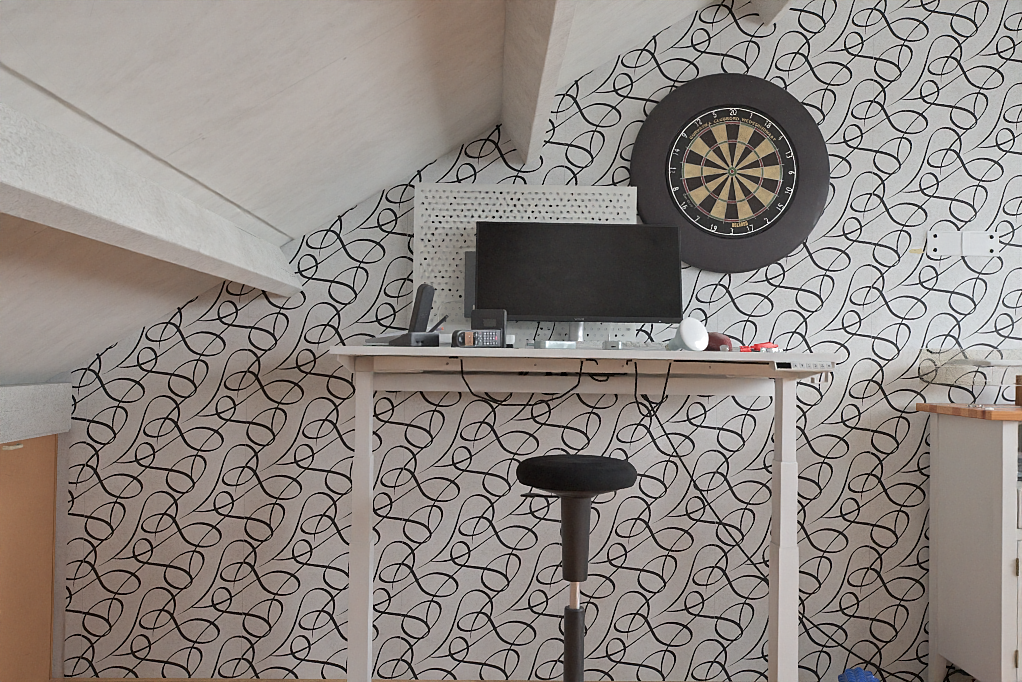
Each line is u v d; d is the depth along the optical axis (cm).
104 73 131.6
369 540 255.6
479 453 291.7
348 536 290.1
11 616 262.2
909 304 296.0
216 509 289.3
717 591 292.8
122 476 288.7
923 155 297.0
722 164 290.8
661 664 291.9
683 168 290.5
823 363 227.2
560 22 170.5
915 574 294.5
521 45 202.1
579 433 292.5
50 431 274.8
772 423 294.2
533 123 241.7
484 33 204.7
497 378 271.3
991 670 255.5
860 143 296.5
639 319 274.4
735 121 291.0
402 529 290.9
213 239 204.9
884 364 295.4
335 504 290.2
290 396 290.5
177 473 289.2
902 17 297.6
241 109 170.5
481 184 287.1
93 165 149.6
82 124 143.8
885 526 294.5
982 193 297.2
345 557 290.0
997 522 252.3
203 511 289.1
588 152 294.2
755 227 290.7
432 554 290.7
